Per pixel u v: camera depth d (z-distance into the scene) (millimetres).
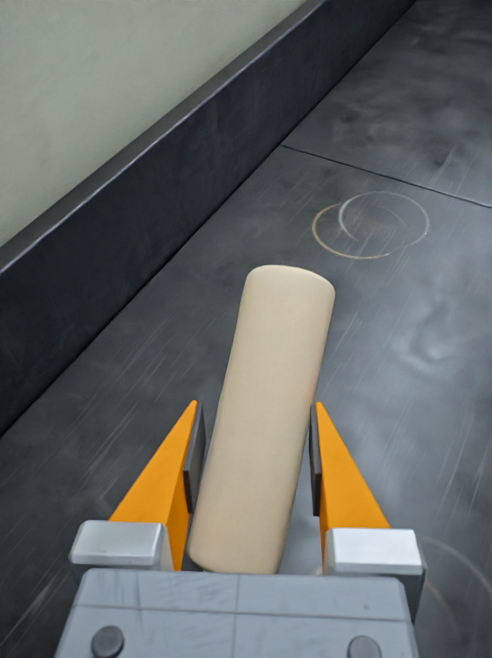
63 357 366
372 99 576
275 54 457
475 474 310
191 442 166
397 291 402
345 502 139
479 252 424
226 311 397
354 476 148
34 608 276
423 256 424
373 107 566
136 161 353
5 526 304
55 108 305
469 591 272
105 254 362
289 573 281
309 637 99
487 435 325
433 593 272
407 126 540
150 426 340
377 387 350
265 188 487
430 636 261
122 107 352
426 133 531
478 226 443
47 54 287
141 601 107
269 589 108
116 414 346
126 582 110
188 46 386
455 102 565
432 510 299
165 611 105
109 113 343
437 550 285
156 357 373
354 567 118
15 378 333
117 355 376
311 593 107
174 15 360
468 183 479
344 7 541
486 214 451
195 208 441
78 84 313
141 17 335
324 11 506
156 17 347
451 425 331
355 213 460
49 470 324
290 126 540
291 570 282
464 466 314
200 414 178
